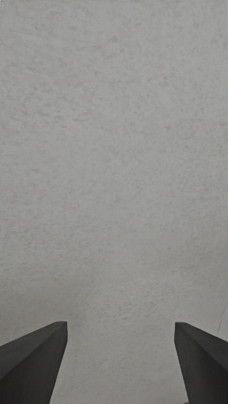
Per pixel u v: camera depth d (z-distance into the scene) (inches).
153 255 7.44
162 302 8.61
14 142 4.79
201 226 7.60
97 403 10.00
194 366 2.55
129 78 5.00
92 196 5.88
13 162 4.94
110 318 8.04
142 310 8.43
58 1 4.10
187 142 6.12
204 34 5.12
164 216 6.91
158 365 10.36
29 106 4.61
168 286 8.34
